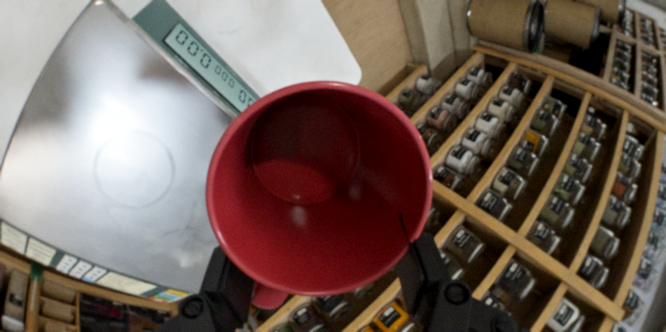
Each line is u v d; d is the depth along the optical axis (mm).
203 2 262
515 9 1093
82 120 145
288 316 1051
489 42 1478
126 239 211
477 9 1268
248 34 320
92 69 135
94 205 176
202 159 233
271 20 329
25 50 137
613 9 933
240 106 280
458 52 1715
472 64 1507
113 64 145
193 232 262
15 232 143
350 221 145
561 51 1506
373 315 917
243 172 139
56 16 150
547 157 1234
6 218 110
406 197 110
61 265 211
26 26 125
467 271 1106
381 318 894
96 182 171
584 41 1155
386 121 102
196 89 200
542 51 1583
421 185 97
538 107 1162
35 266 608
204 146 229
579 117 973
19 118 103
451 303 77
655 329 458
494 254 1063
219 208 87
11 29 110
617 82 923
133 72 159
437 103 1446
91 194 171
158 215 226
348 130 177
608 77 952
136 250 223
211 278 84
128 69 155
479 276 1068
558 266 691
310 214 168
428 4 1357
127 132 176
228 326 84
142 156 193
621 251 720
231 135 76
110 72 146
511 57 1352
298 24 356
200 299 80
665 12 1229
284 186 179
